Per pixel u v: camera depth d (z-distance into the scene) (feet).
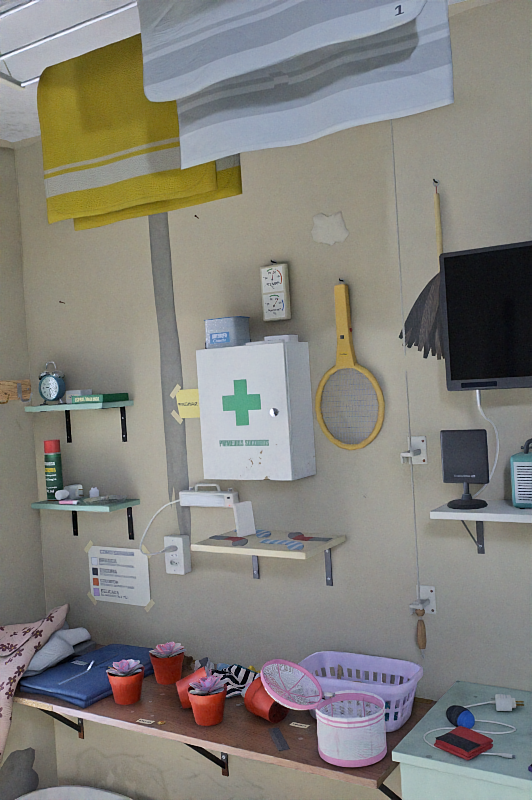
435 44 3.579
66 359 9.154
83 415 9.056
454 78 6.598
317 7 3.563
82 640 8.528
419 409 6.912
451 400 6.754
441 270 6.230
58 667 8.083
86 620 9.198
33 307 9.396
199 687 6.775
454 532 6.797
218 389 7.471
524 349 5.921
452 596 6.833
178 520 8.382
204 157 4.263
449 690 6.632
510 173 6.398
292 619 7.709
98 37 6.728
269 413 7.184
